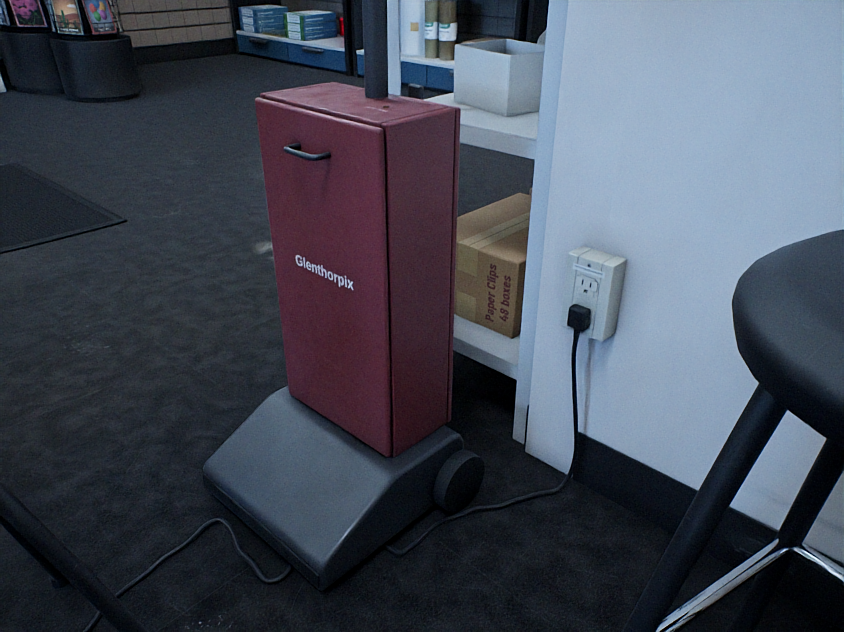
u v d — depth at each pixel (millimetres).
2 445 1282
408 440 1043
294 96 925
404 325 939
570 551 1046
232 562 1035
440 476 1072
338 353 1016
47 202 2393
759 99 773
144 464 1229
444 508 1089
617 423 1074
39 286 1848
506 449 1250
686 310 923
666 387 988
